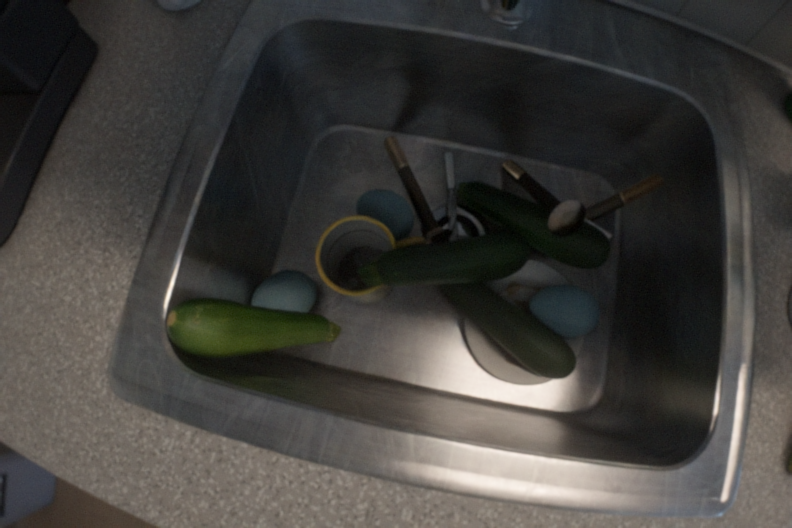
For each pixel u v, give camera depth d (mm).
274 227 434
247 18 330
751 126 302
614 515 233
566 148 440
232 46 322
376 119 471
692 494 231
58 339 267
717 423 242
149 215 289
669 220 357
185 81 319
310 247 458
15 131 270
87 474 243
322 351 430
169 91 317
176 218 285
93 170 301
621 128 381
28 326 270
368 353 429
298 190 473
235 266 365
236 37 324
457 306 439
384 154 484
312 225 464
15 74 246
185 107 312
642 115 353
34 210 294
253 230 387
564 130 411
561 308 372
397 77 392
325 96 438
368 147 487
